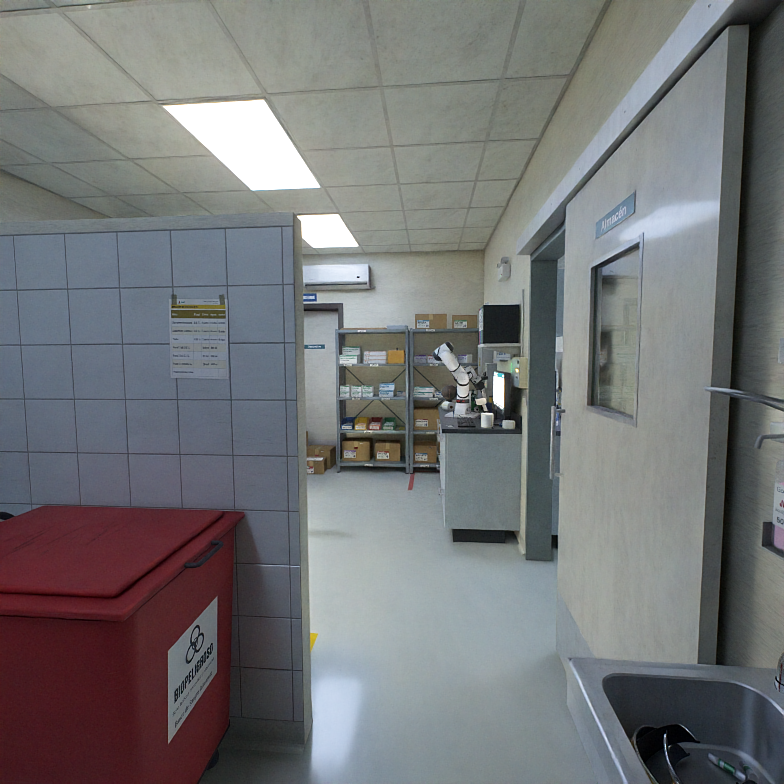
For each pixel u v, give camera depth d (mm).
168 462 1543
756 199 907
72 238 1514
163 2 1628
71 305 1533
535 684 1881
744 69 888
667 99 1113
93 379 1546
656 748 764
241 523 1535
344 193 3550
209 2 1630
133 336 1520
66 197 3598
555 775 1472
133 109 2338
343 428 5349
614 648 1428
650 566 1196
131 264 1501
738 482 959
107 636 943
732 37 886
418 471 5379
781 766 708
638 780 601
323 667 1991
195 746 1270
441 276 5521
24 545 1203
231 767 1507
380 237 4864
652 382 1187
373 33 1790
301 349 1537
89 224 1511
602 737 673
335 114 2394
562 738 1614
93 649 948
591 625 1632
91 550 1170
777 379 852
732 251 916
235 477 1525
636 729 767
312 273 5458
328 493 4532
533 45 1872
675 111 1077
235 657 1576
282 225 1444
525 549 3038
